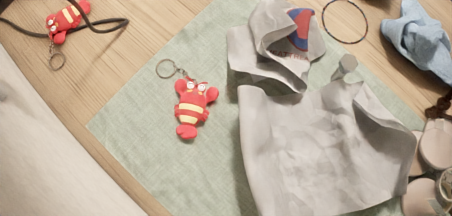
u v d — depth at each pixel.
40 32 0.440
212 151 0.402
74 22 0.431
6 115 0.233
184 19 0.443
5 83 0.302
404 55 0.407
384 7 0.453
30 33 0.434
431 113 0.407
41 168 0.216
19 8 0.450
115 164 0.398
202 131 0.408
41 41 0.436
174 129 0.408
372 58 0.433
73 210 0.205
